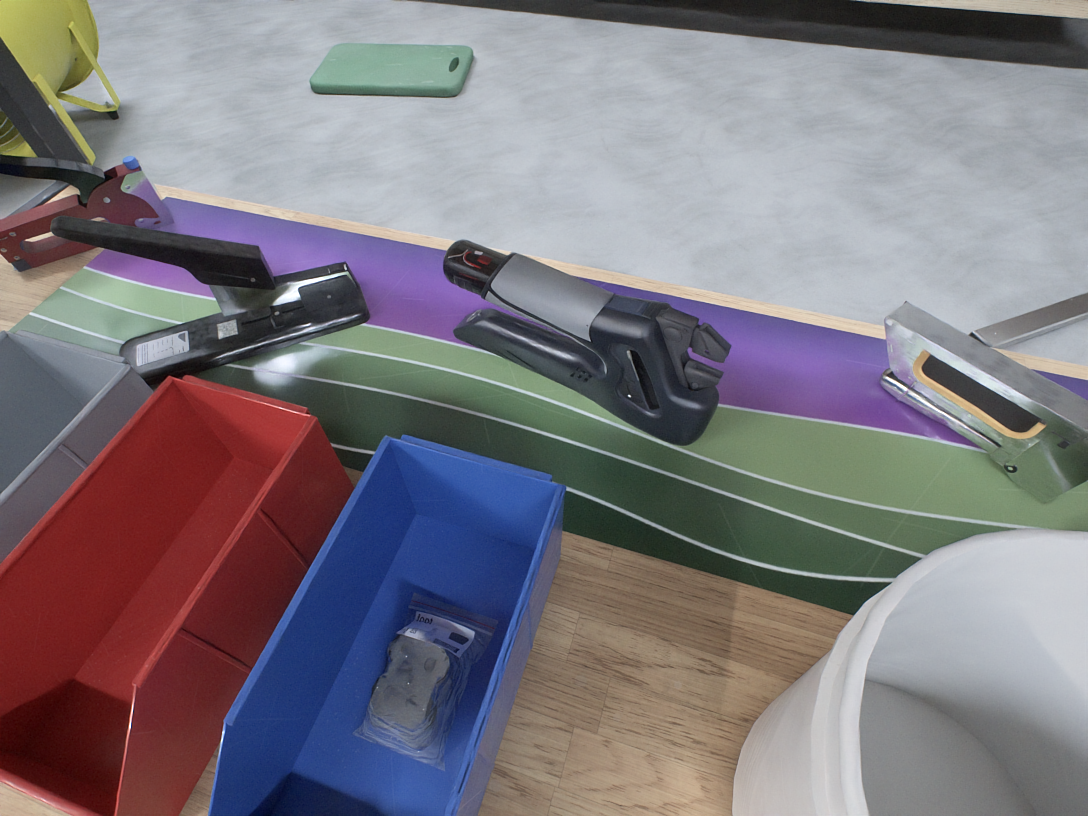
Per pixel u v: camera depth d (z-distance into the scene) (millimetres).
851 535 513
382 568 490
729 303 689
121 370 481
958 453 559
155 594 496
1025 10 1372
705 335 466
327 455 479
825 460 559
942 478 544
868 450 564
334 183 1249
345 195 1221
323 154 1319
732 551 508
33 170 693
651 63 1543
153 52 1666
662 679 450
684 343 485
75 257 773
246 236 788
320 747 426
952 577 296
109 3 1892
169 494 506
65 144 857
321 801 406
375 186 1237
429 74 1477
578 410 601
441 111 1419
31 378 544
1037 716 369
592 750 423
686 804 402
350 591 439
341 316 667
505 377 630
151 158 1330
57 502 410
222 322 668
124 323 695
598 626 475
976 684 389
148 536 495
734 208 1160
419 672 409
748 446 570
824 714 257
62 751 429
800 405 598
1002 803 396
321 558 380
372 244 769
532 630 441
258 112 1443
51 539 411
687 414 522
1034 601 312
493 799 407
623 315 491
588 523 527
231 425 512
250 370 646
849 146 1284
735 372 625
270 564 438
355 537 424
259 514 408
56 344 502
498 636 469
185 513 530
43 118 822
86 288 734
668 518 528
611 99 1433
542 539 384
